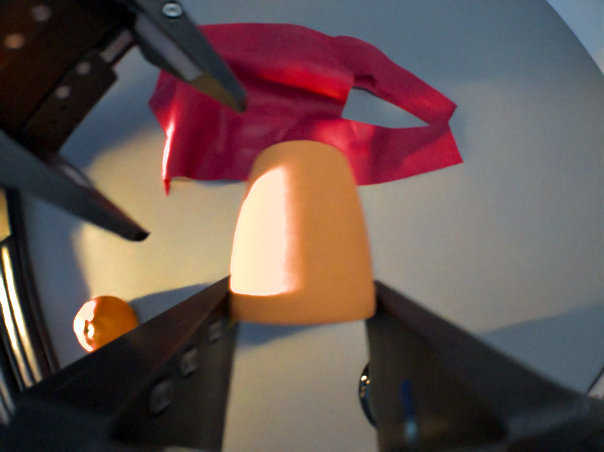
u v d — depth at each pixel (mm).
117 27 110
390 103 292
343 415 235
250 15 307
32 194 75
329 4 317
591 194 292
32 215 250
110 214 95
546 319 260
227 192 265
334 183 94
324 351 245
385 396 83
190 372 57
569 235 279
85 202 88
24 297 215
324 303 80
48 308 234
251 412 232
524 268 268
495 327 256
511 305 260
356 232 93
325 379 241
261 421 230
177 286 248
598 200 291
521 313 259
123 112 276
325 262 83
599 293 269
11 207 237
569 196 288
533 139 298
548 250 274
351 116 286
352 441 231
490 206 278
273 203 90
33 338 206
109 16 94
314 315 78
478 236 271
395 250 264
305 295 79
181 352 54
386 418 79
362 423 234
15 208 239
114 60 122
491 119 298
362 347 247
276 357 242
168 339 55
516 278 266
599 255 277
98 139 269
